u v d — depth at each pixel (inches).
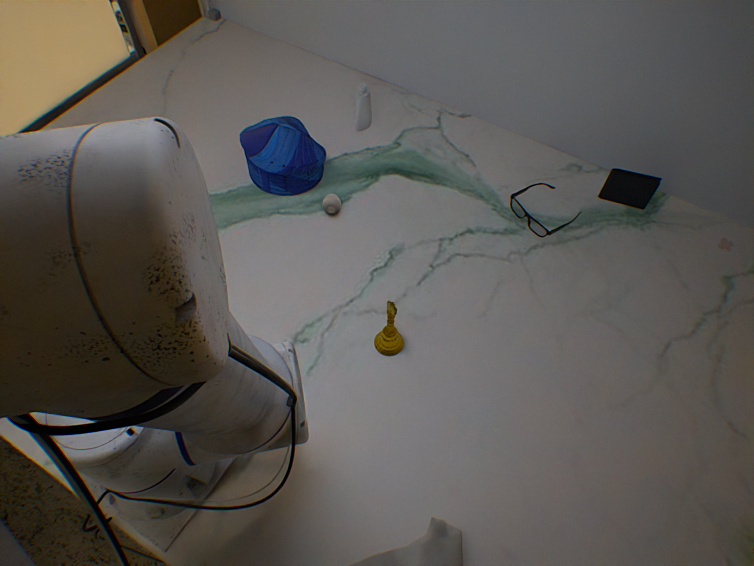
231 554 35.12
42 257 7.18
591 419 40.99
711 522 37.07
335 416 40.53
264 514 36.56
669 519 37.12
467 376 42.66
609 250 50.09
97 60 103.61
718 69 43.45
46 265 7.19
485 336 44.68
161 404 12.39
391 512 36.89
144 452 28.78
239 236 49.64
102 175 7.51
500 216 51.96
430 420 40.59
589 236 50.95
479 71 55.42
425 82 60.04
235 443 26.16
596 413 41.27
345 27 60.20
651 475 38.77
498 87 55.63
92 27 99.53
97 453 27.07
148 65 63.38
